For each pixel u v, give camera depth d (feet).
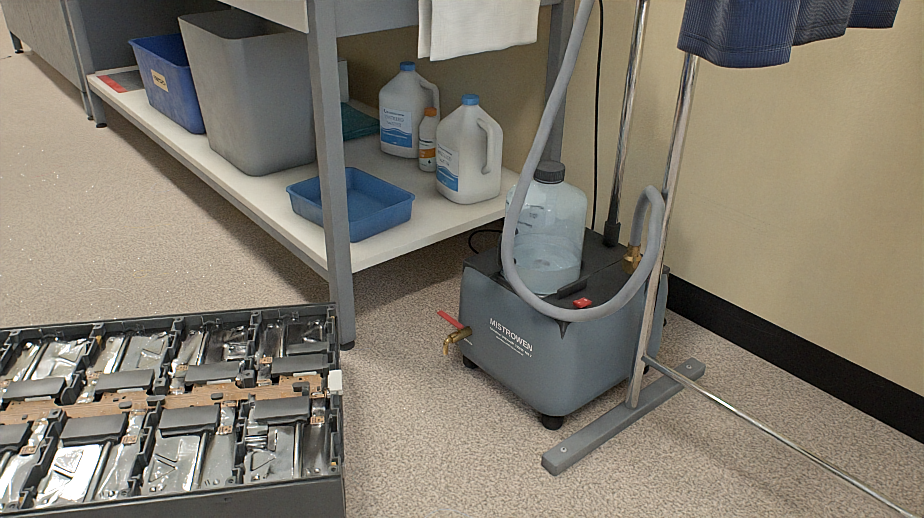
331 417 4.063
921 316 4.408
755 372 5.252
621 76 5.623
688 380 4.300
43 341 4.695
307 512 3.694
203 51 6.193
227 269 6.416
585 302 4.390
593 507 4.145
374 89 8.489
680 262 5.731
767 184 4.938
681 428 4.727
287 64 6.108
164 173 8.274
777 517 4.103
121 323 4.786
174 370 4.464
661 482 4.318
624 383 5.120
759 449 4.571
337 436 3.946
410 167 6.684
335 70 4.393
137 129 9.541
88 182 8.020
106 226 7.103
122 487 3.645
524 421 4.762
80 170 8.312
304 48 6.144
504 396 4.978
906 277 4.407
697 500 4.202
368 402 4.902
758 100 4.803
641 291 4.630
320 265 5.252
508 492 4.232
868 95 4.258
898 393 4.656
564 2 5.429
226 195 6.392
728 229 5.291
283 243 5.681
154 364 4.514
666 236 4.097
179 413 4.070
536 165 4.129
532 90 6.438
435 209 5.910
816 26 3.071
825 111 4.481
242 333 4.818
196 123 7.279
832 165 4.550
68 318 5.715
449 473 4.354
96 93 9.066
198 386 4.335
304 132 6.520
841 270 4.715
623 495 4.226
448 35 4.410
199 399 4.233
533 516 4.082
